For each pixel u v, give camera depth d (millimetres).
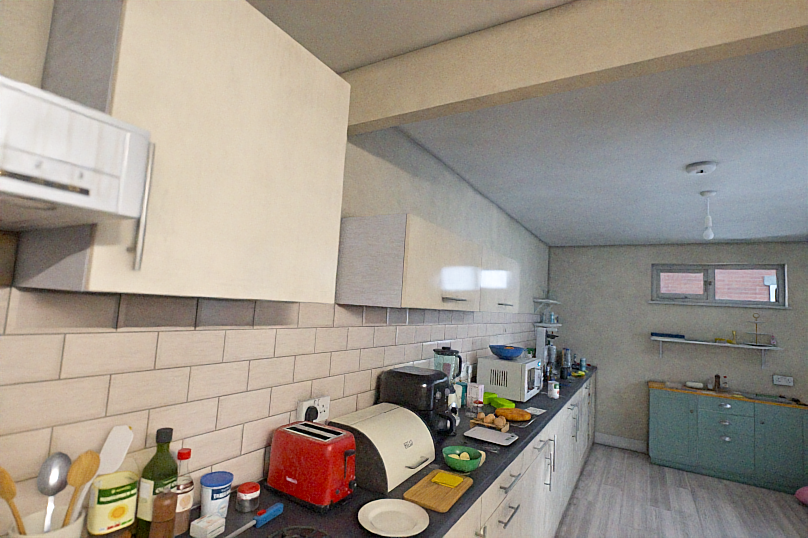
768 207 3051
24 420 829
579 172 2562
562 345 5202
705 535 2910
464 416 2295
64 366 887
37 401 847
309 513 1152
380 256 1577
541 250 5044
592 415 4740
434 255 1704
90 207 524
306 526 1055
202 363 1166
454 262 1884
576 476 3675
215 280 833
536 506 2244
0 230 798
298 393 1488
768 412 3843
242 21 883
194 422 1144
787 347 4113
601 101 1703
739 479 3928
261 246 932
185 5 773
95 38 735
